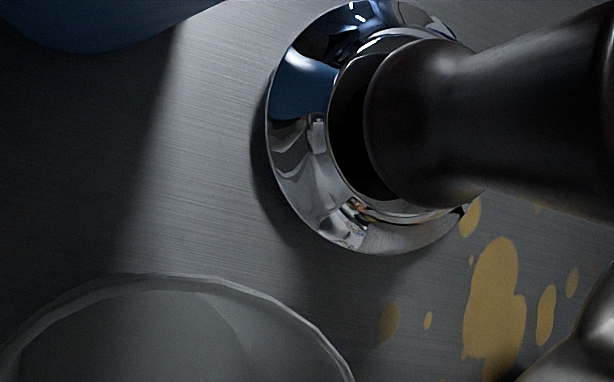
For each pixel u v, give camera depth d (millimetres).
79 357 133
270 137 140
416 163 122
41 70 126
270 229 150
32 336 90
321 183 141
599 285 144
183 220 141
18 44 124
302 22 149
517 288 182
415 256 166
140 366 139
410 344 168
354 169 140
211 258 144
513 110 88
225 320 147
